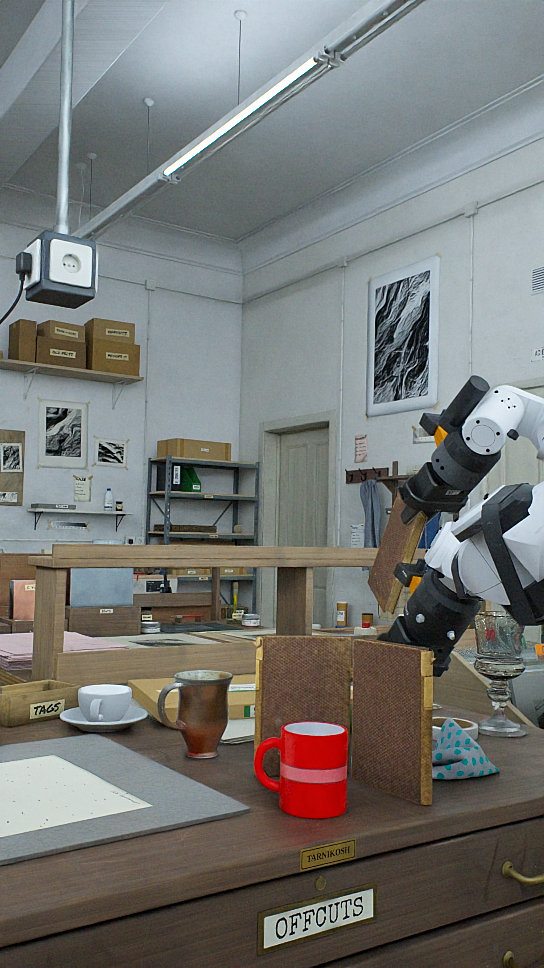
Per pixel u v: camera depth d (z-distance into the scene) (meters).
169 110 5.485
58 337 6.805
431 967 1.022
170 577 6.764
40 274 1.711
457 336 5.750
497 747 1.369
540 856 1.135
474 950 1.062
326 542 7.093
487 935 1.075
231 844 0.914
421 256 6.086
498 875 1.090
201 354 7.847
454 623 1.168
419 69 4.954
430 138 5.760
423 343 6.015
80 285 1.731
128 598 3.952
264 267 7.816
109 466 7.304
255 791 1.102
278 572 2.240
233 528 7.929
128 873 0.833
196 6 4.419
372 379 6.455
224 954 0.871
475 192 5.689
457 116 5.486
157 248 7.610
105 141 5.938
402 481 6.123
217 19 4.523
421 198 6.120
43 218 7.042
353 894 0.961
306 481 7.384
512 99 5.221
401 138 5.793
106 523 7.274
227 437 7.965
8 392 6.862
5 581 4.169
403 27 4.559
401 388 6.178
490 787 1.148
